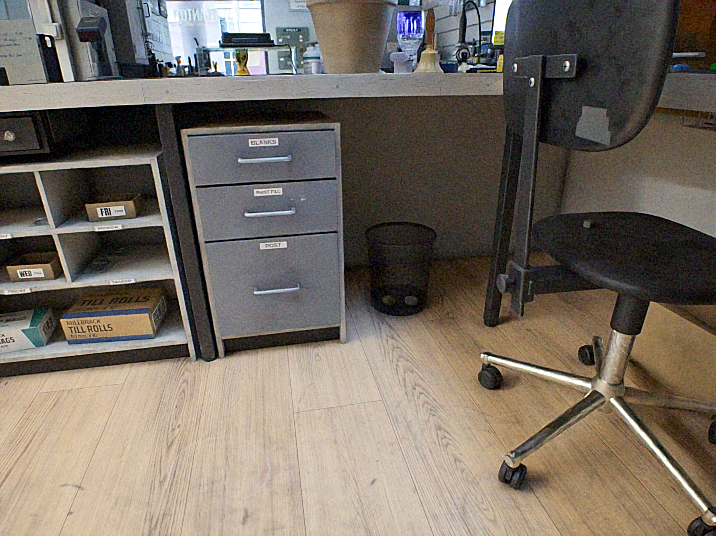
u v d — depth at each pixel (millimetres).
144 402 1180
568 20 605
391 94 1108
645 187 1582
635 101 528
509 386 1223
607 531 817
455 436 1056
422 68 1149
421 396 1192
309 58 1363
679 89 685
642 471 943
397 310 1580
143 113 1576
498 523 843
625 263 758
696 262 759
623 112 548
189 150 1100
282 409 1153
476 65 1673
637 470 946
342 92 1083
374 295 1732
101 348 1273
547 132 699
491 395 1190
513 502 885
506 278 817
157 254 1366
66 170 1202
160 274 1225
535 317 1569
